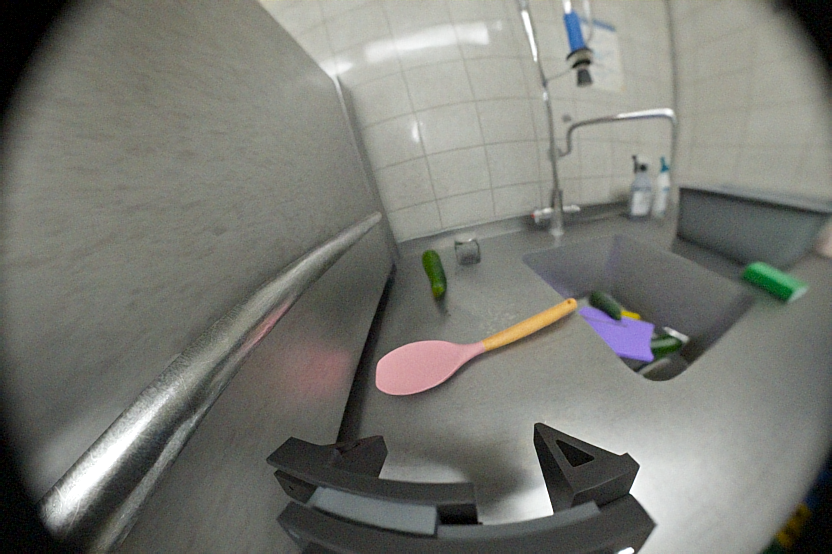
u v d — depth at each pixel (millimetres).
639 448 65
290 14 190
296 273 117
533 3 191
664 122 306
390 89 379
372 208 455
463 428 146
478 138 460
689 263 188
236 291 92
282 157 148
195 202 63
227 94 68
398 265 600
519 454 108
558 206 439
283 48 114
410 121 434
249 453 59
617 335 299
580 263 450
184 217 57
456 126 443
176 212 51
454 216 588
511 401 156
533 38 213
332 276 226
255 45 74
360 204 374
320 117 228
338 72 335
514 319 258
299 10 189
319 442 117
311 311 171
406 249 631
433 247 628
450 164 503
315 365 154
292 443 51
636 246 337
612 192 509
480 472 105
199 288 65
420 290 408
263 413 83
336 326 209
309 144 199
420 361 231
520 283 332
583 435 99
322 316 187
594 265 454
